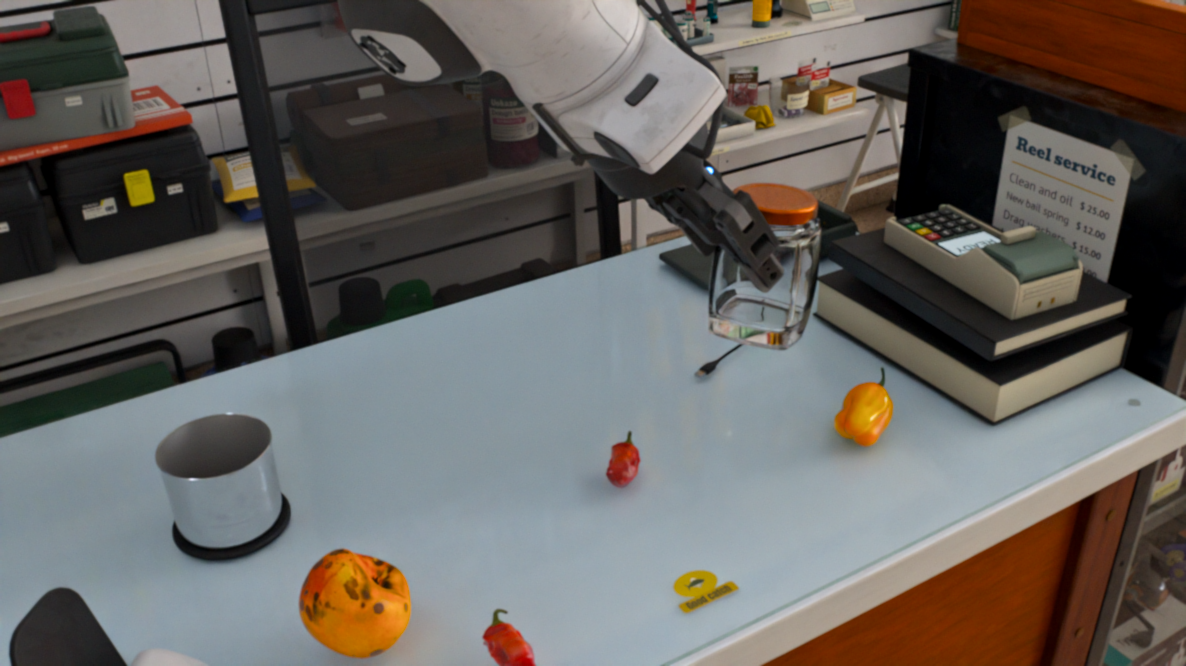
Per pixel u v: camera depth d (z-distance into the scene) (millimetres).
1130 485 1047
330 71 1289
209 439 934
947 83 1237
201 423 925
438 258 1445
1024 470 973
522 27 599
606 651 805
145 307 2282
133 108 1951
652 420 1053
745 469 985
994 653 1078
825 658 918
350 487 977
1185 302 1050
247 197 2002
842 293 1152
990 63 1198
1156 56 1063
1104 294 1057
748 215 700
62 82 1772
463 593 860
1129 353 1130
